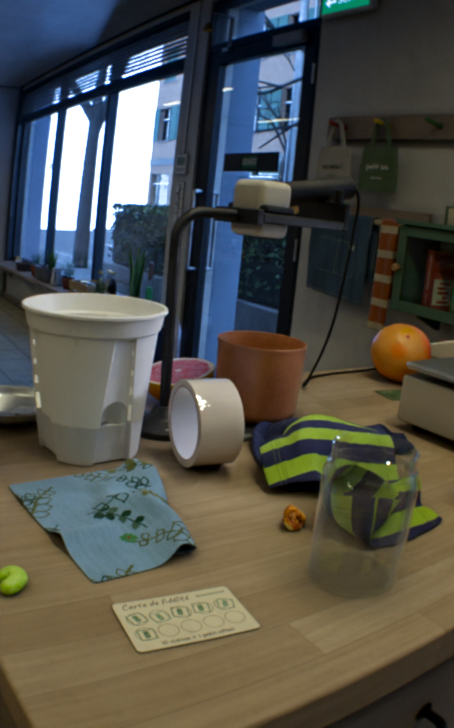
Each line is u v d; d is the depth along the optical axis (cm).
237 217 77.4
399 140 232.8
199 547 51.5
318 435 67.6
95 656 36.1
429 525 57.7
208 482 64.8
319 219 85.9
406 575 49.2
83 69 512.7
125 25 413.3
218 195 361.5
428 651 40.8
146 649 37.3
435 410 82.7
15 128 688.2
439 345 120.1
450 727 54.5
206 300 387.0
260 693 34.3
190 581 46.3
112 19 398.2
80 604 41.4
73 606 41.1
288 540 54.1
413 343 110.6
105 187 490.6
